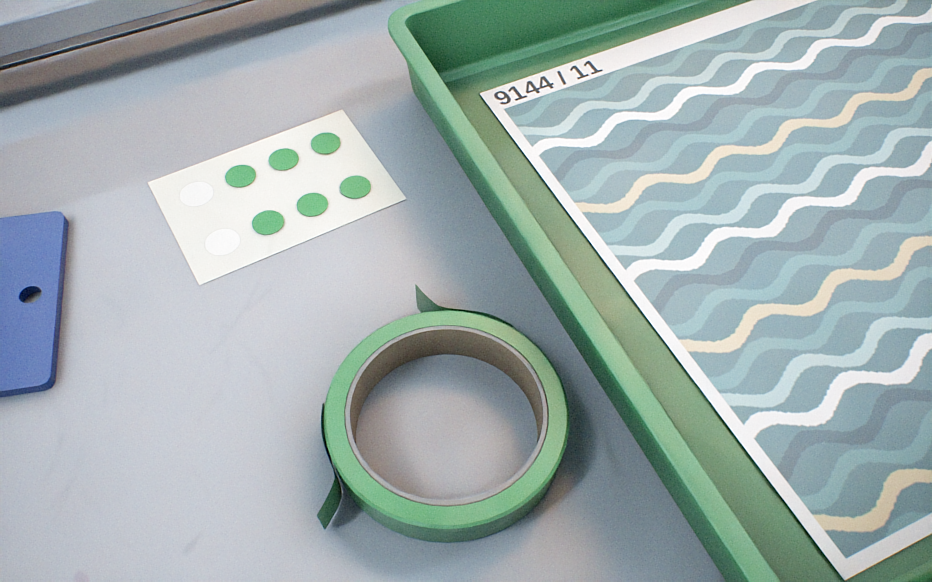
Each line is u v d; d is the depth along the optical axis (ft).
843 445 1.088
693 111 1.429
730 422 1.107
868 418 1.110
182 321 1.216
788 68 1.487
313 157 1.392
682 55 1.508
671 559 1.021
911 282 1.230
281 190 1.352
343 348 1.189
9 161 1.391
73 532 1.044
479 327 1.115
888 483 1.060
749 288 1.226
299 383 1.158
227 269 1.265
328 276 1.259
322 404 1.058
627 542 1.033
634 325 1.197
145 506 1.062
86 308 1.229
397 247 1.289
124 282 1.254
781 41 1.527
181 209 1.331
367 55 1.534
